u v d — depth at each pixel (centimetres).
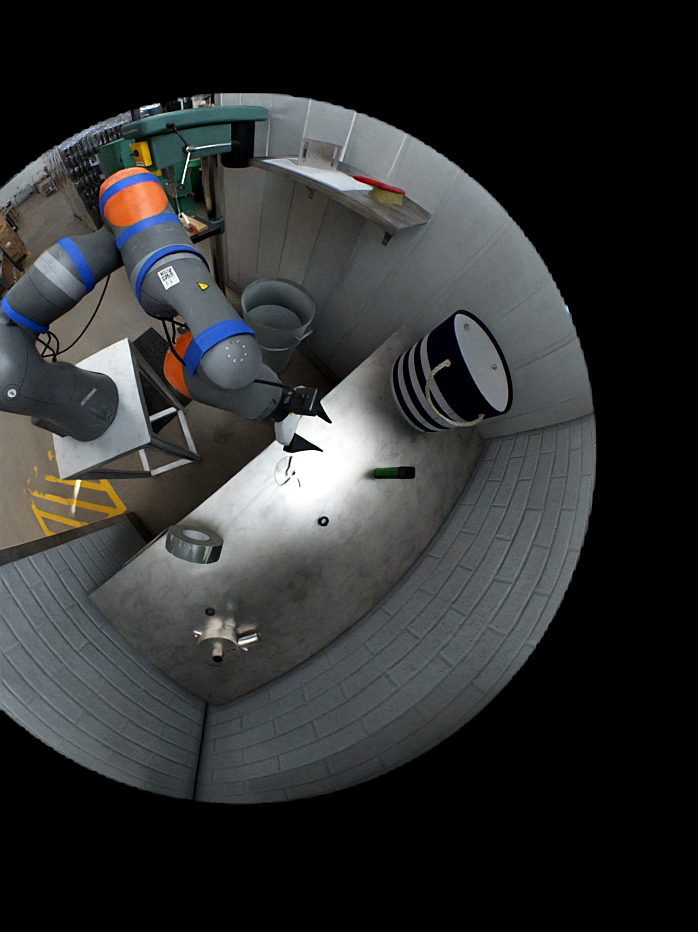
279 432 42.7
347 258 74.5
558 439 25.5
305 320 117.8
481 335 41.8
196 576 61.1
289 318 133.9
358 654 46.6
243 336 28.4
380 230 51.3
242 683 55.6
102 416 60.3
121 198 18.0
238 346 28.1
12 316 23.8
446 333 39.9
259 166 38.3
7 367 24.3
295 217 73.4
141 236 23.1
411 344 71.7
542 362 26.4
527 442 42.6
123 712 31.9
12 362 24.9
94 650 46.1
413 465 65.9
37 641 31.7
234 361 28.1
